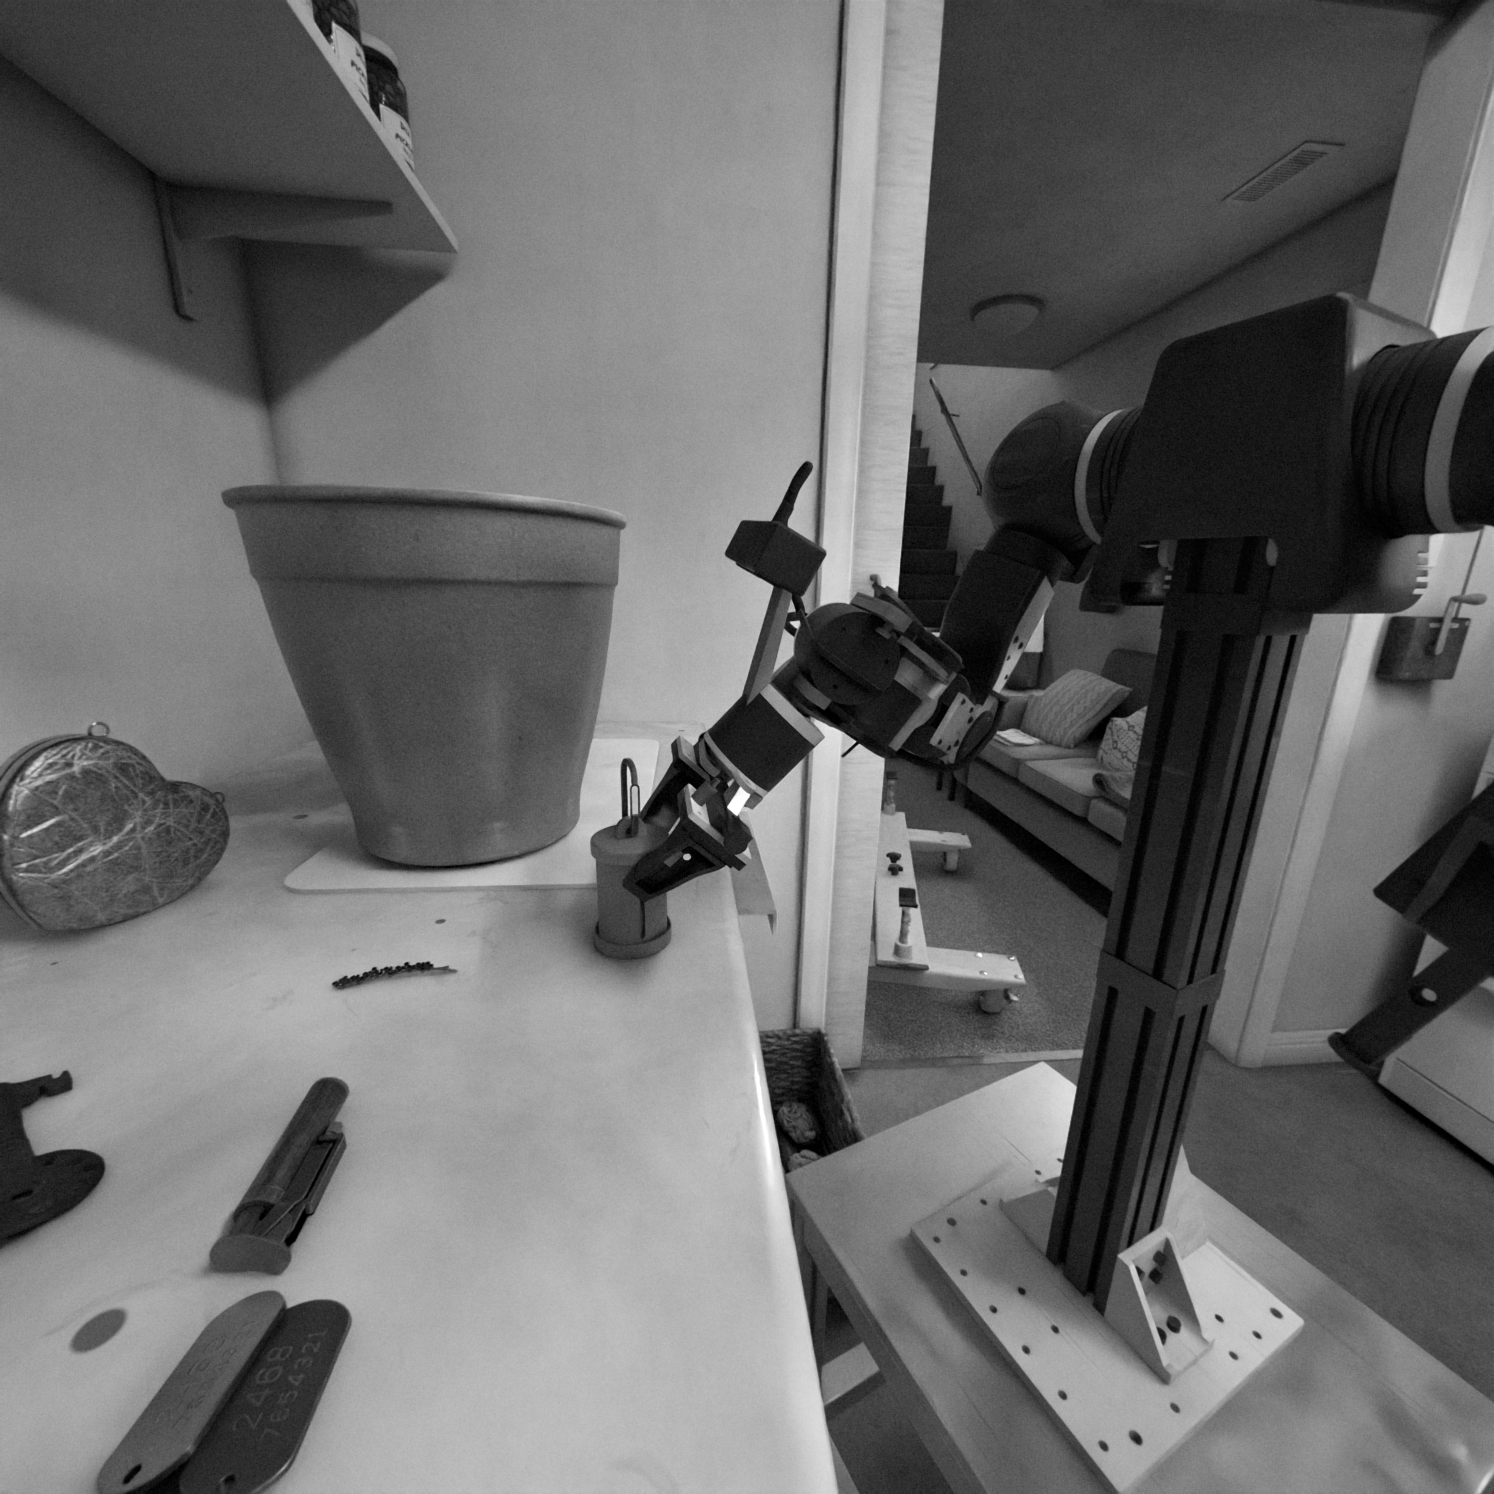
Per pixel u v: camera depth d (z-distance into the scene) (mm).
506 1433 190
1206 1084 1508
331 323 998
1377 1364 547
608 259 1012
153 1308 220
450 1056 338
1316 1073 1550
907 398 1147
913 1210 673
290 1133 270
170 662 822
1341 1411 515
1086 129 1973
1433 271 1145
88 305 711
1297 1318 571
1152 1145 532
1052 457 503
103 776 435
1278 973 1496
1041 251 2695
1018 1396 520
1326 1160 1313
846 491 1128
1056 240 2607
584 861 565
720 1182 271
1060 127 1967
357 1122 297
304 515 422
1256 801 467
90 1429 189
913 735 515
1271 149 2044
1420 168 1164
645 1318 220
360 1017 367
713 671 1198
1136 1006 511
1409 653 1273
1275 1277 615
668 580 1148
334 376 1017
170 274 826
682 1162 280
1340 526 352
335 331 1002
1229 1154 1322
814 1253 671
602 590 543
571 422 1067
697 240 1017
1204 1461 484
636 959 428
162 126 701
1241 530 388
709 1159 282
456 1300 225
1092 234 2557
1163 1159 544
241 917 469
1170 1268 567
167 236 814
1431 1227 1178
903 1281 604
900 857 2185
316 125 694
